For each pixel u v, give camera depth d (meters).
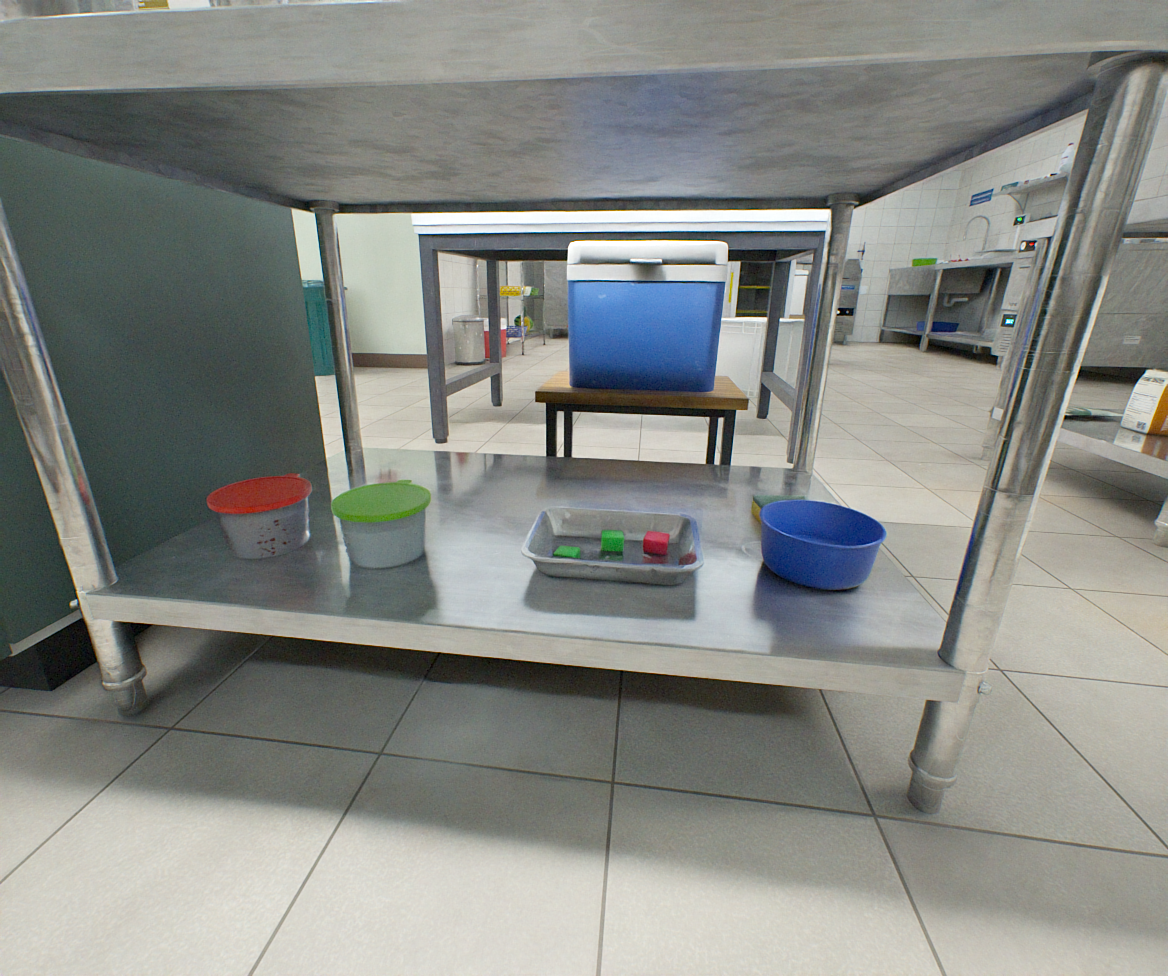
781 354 3.209
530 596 0.683
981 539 0.520
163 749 0.697
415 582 0.712
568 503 0.985
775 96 0.512
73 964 0.479
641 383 1.310
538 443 2.123
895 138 0.645
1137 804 0.641
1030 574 1.161
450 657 0.877
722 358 3.167
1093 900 0.539
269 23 0.430
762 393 2.548
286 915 0.515
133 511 0.860
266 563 0.757
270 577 0.720
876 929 0.509
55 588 0.754
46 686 0.794
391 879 0.545
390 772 0.666
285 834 0.590
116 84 0.460
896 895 0.538
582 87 0.493
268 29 0.431
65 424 0.635
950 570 1.173
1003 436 0.493
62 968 0.476
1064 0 0.362
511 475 1.131
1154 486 1.718
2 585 0.693
